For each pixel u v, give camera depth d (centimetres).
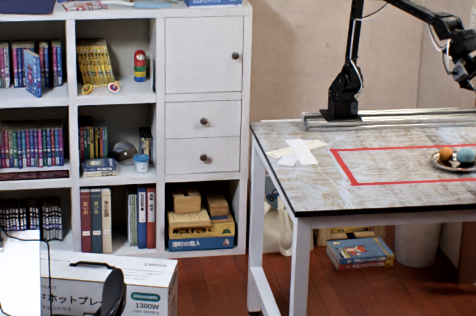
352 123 407.9
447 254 481.5
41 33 471.8
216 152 472.4
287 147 390.8
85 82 468.9
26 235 348.6
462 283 467.6
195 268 477.7
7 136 472.1
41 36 472.3
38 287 315.9
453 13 463.4
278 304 448.4
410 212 345.3
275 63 495.0
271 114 503.5
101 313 319.2
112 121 491.0
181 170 472.8
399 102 511.5
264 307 403.0
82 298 383.6
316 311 443.4
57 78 466.6
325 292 458.8
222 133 469.7
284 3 485.7
